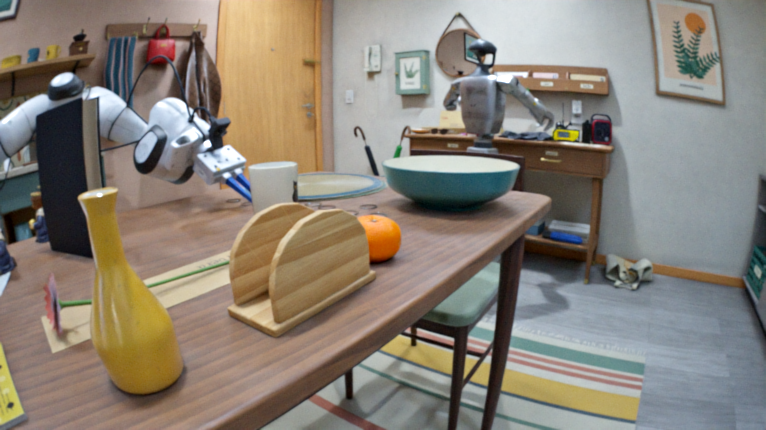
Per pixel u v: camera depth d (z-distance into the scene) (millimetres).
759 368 910
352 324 305
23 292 291
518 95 1621
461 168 811
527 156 2021
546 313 1710
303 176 1015
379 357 1422
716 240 1744
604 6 1817
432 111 2721
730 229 1668
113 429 152
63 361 199
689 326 1394
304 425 1035
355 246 359
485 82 1646
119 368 178
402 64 2685
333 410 1115
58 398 158
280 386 224
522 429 989
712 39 1433
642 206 2028
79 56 1272
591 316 1638
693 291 1733
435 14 2494
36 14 1051
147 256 443
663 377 1094
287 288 288
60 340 224
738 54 1349
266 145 2747
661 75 1737
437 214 645
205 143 684
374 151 3099
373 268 421
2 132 519
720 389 907
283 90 2772
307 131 3056
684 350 1224
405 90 2721
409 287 373
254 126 2625
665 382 1062
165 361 200
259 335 282
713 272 1783
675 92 1712
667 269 1980
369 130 3078
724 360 1064
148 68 1845
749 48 1275
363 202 738
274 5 2493
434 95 2679
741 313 1373
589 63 2003
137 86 1817
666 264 1990
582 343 1427
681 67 1638
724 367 1021
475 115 1732
